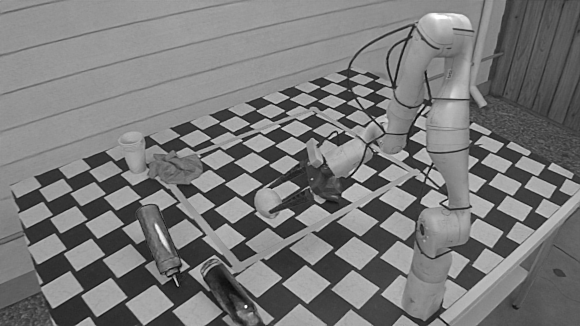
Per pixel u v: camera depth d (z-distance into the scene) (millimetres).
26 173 1782
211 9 1940
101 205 1459
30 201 1473
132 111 1948
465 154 903
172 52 1931
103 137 1928
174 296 1159
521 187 1536
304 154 1707
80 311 1110
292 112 1979
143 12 1757
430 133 915
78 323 1080
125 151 1531
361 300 1150
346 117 1943
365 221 1399
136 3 1724
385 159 1680
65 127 1795
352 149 1122
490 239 1327
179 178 1580
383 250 1296
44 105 1696
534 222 1385
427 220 940
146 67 1889
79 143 1872
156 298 1152
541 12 3201
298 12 2222
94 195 1502
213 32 1995
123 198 1490
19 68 1572
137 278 1207
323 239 1335
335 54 2522
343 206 1459
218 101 2208
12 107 1623
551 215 1414
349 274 1223
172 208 1450
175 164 1622
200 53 2014
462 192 925
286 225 1386
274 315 1113
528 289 1922
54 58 1635
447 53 868
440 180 1572
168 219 1406
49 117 1738
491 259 1260
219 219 1408
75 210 1437
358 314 1114
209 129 1861
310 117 1942
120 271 1226
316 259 1270
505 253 1278
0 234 1835
